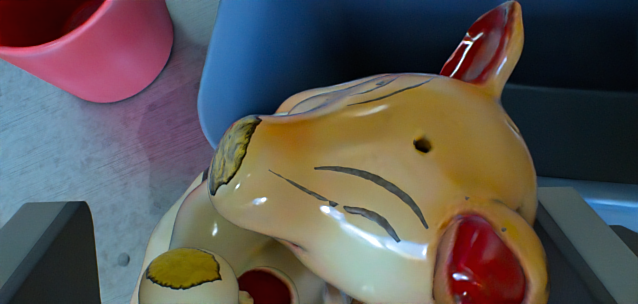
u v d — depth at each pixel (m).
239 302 0.096
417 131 0.087
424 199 0.086
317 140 0.087
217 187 0.087
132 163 0.532
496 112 0.093
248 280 0.102
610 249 0.088
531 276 0.078
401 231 0.086
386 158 0.086
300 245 0.091
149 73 0.536
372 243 0.087
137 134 0.538
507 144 0.091
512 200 0.089
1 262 0.089
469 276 0.092
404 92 0.091
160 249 0.140
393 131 0.088
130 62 0.510
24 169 0.548
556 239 0.091
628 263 0.084
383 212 0.086
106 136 0.543
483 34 0.104
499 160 0.089
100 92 0.526
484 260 0.090
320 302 0.115
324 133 0.087
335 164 0.086
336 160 0.086
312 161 0.086
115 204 0.525
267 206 0.085
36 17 0.550
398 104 0.090
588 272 0.083
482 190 0.086
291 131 0.087
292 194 0.085
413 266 0.088
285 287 0.100
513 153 0.091
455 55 0.106
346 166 0.086
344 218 0.087
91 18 0.456
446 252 0.090
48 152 0.548
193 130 0.530
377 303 0.093
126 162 0.533
